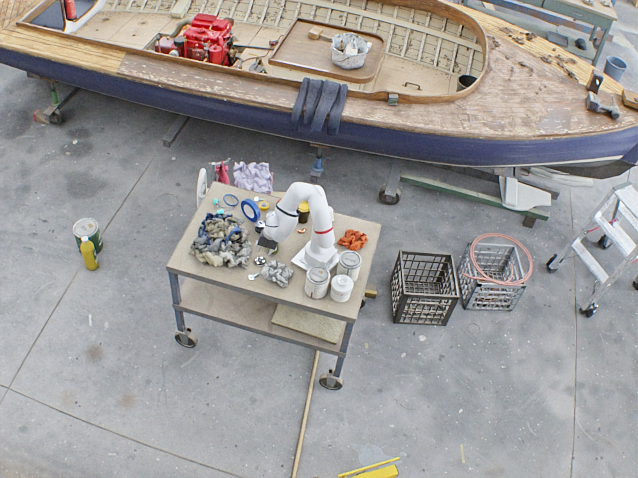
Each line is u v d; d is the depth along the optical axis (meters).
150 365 3.314
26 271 3.655
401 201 4.381
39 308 3.481
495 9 6.880
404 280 3.494
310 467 3.000
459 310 3.765
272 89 3.604
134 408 3.124
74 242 3.856
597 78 3.792
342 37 4.359
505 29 4.401
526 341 3.640
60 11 4.644
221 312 3.093
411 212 4.315
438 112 3.562
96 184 4.235
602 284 3.634
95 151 4.474
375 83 4.598
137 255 3.834
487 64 3.960
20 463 2.808
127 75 3.664
